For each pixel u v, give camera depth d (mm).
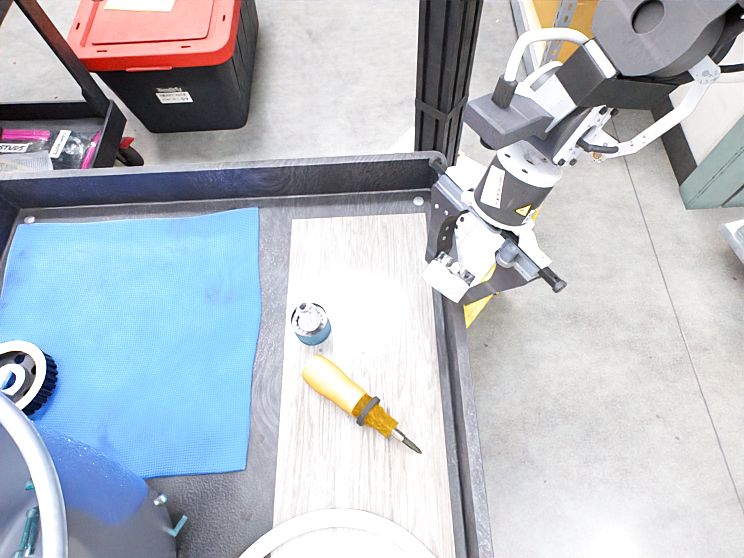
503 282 434
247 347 598
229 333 609
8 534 515
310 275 639
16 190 680
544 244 1518
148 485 495
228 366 589
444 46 643
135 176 657
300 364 585
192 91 1617
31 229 697
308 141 1764
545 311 1418
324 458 535
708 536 1148
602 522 1171
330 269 641
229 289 637
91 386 588
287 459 537
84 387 588
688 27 268
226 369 587
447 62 650
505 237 428
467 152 1700
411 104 1817
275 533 490
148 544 406
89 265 665
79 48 1463
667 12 273
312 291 628
